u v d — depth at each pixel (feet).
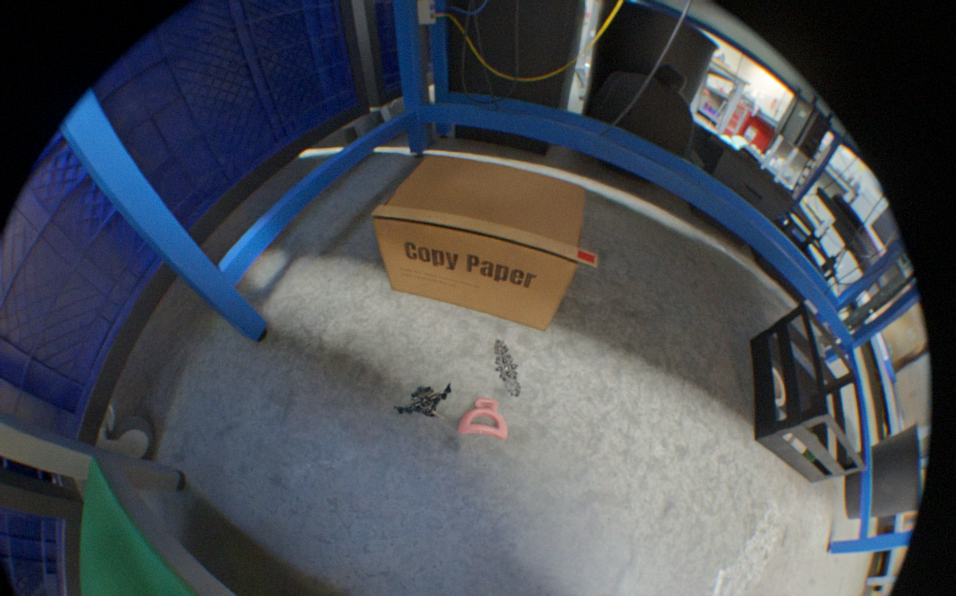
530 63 1.373
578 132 1.561
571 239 1.144
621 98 1.429
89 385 0.763
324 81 1.251
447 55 1.490
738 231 1.472
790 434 1.164
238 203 1.365
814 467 1.044
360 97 1.649
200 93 0.543
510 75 1.574
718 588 1.074
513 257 1.189
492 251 1.199
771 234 1.512
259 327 1.562
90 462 0.623
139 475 0.966
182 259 0.850
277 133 1.300
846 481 1.050
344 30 0.869
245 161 1.216
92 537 0.508
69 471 0.482
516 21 0.852
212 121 0.782
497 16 0.914
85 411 0.746
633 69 1.287
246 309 1.398
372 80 1.614
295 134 1.417
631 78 1.162
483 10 0.868
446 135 2.556
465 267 1.359
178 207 0.958
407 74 1.412
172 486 1.234
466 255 1.276
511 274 1.299
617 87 1.344
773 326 1.340
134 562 0.515
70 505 0.591
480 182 1.287
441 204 1.229
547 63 1.315
